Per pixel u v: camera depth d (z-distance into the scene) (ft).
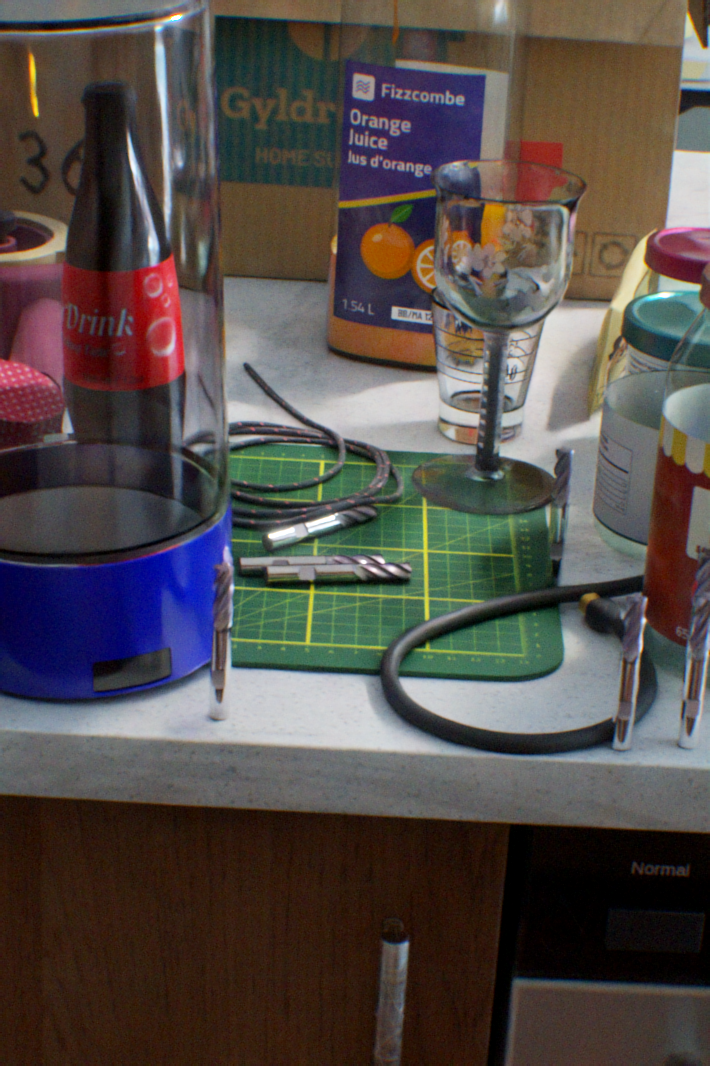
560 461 3.363
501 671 3.191
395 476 3.776
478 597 3.400
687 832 3.151
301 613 3.322
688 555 3.131
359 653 3.218
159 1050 3.309
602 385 4.097
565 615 3.382
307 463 3.826
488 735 2.998
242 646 3.219
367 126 4.121
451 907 3.205
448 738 3.020
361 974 3.251
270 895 3.202
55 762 3.012
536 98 4.548
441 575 3.462
